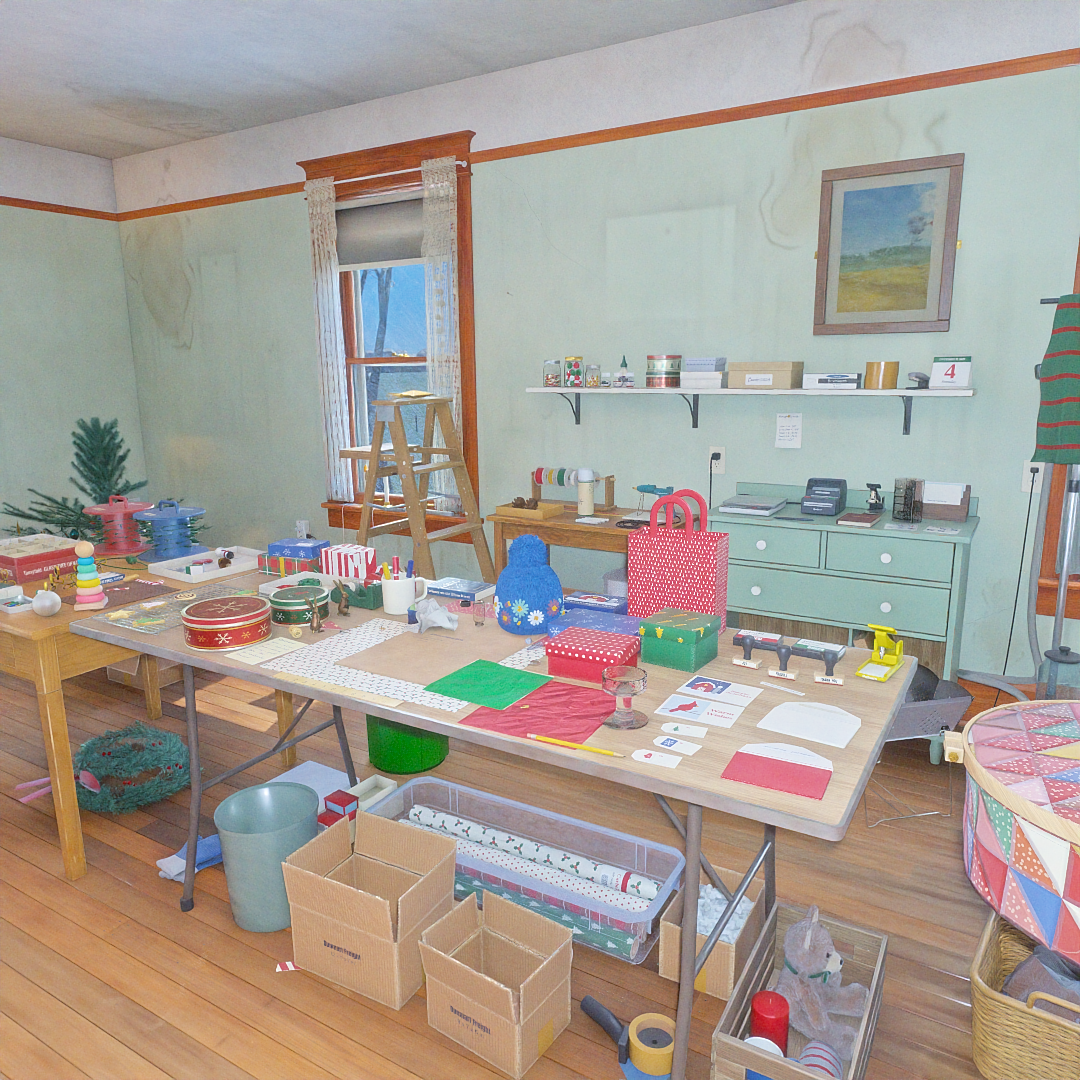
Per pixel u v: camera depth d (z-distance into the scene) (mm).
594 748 1335
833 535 2850
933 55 2810
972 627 3073
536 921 1756
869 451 3147
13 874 2273
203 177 4740
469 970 1600
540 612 1877
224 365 4939
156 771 2843
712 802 1200
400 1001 1779
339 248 4342
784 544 2944
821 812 1150
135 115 4245
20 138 4642
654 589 1892
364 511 3824
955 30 2765
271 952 1958
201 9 2997
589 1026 1729
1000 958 1789
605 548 3307
